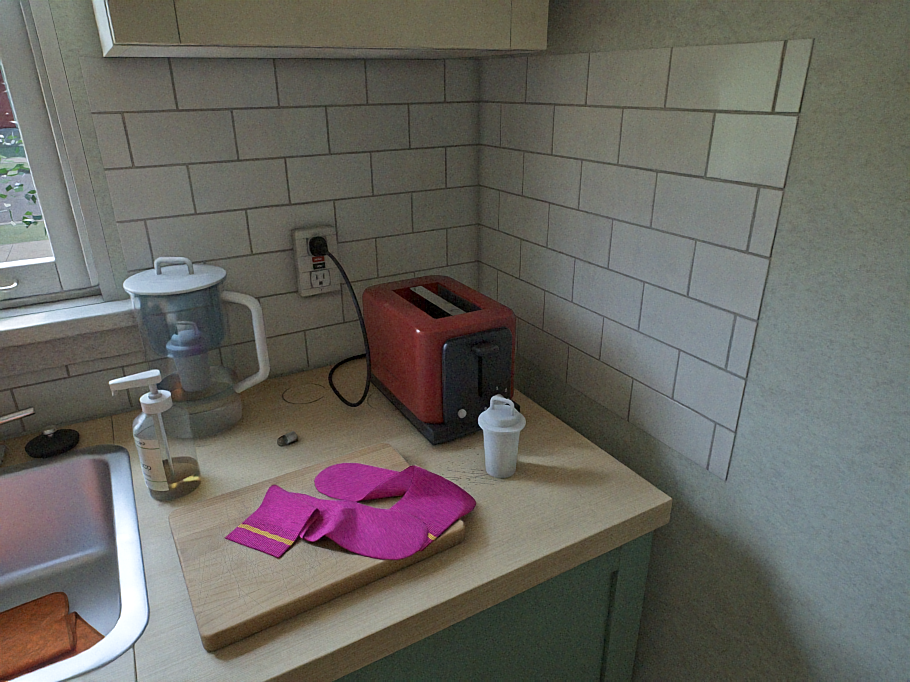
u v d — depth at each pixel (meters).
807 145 0.642
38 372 0.942
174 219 0.963
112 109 0.875
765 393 0.745
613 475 0.840
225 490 0.819
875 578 0.672
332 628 0.610
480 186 1.211
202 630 0.583
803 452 0.717
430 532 0.703
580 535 0.731
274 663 0.574
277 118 0.988
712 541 0.868
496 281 1.229
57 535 0.909
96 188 0.900
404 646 0.634
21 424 0.956
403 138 1.105
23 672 0.757
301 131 1.013
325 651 0.586
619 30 0.830
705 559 0.887
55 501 0.894
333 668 0.594
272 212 1.034
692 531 0.898
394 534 0.697
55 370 0.952
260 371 0.943
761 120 0.677
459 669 0.739
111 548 0.941
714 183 0.746
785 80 0.646
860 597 0.691
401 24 0.722
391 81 1.059
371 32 0.709
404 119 1.094
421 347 0.858
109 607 0.851
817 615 0.744
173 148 0.930
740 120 0.699
